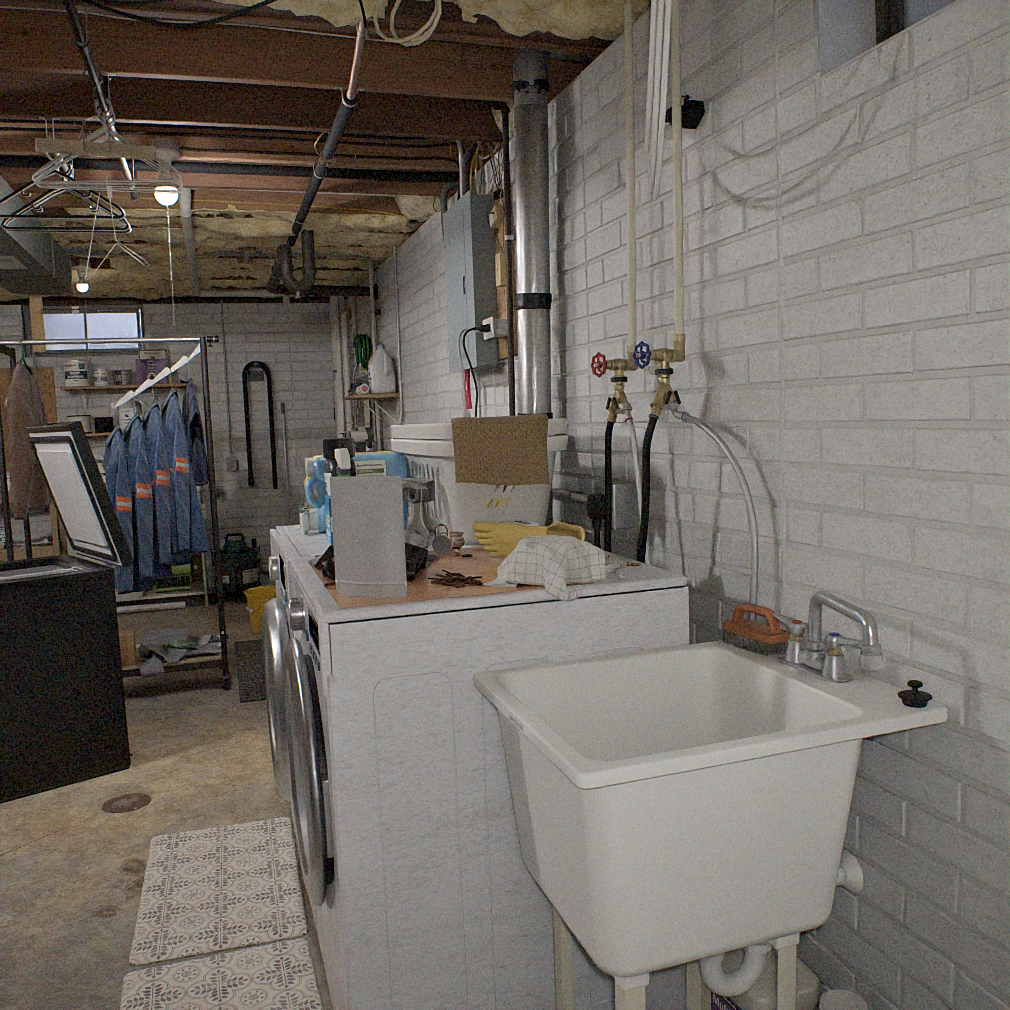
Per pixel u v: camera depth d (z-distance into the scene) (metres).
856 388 1.491
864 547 1.497
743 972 1.517
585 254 2.521
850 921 1.586
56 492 3.608
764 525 1.774
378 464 2.596
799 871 1.290
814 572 1.631
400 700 1.560
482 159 3.235
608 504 2.243
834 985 1.639
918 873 1.416
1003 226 1.184
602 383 2.467
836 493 1.558
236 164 3.476
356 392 5.161
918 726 1.282
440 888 1.613
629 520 2.324
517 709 1.374
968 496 1.281
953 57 1.245
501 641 1.611
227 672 4.384
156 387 6.601
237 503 6.992
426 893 1.605
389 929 1.588
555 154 2.676
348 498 1.623
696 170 1.923
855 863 1.555
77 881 2.548
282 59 2.545
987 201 1.210
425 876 1.602
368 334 6.009
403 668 1.557
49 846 2.771
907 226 1.358
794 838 1.275
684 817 1.204
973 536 1.273
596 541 2.358
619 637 1.685
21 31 2.326
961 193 1.247
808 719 1.427
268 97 2.922
